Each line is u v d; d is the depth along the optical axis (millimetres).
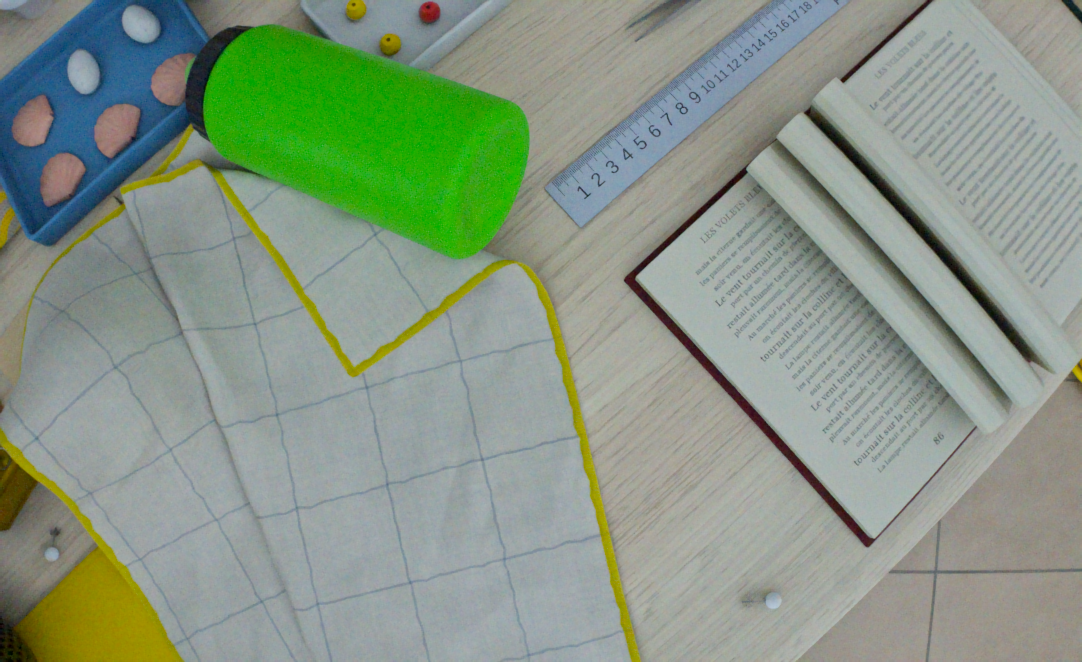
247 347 375
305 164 328
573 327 388
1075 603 1089
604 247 393
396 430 378
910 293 355
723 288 380
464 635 364
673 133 400
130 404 319
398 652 364
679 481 378
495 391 382
